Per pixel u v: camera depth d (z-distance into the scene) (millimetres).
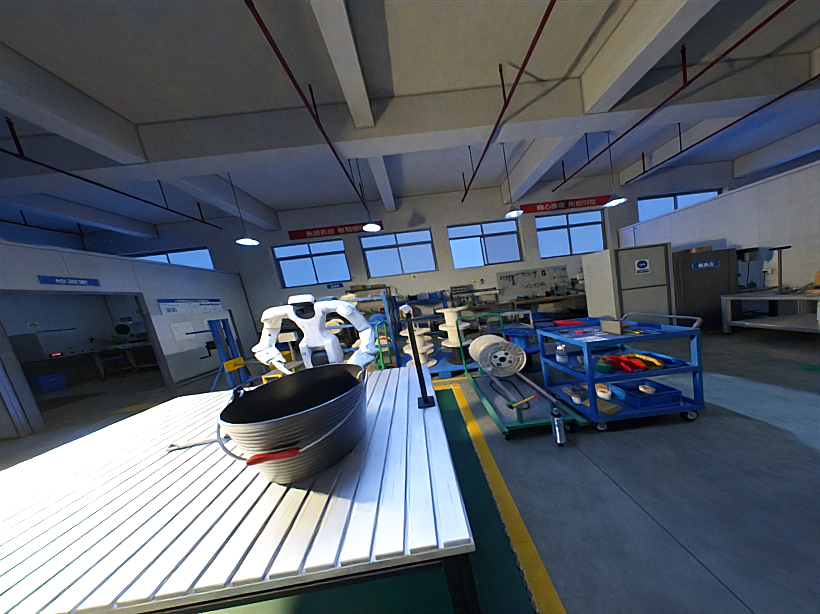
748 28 2089
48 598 272
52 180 2484
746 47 2273
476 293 4695
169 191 3558
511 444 1167
